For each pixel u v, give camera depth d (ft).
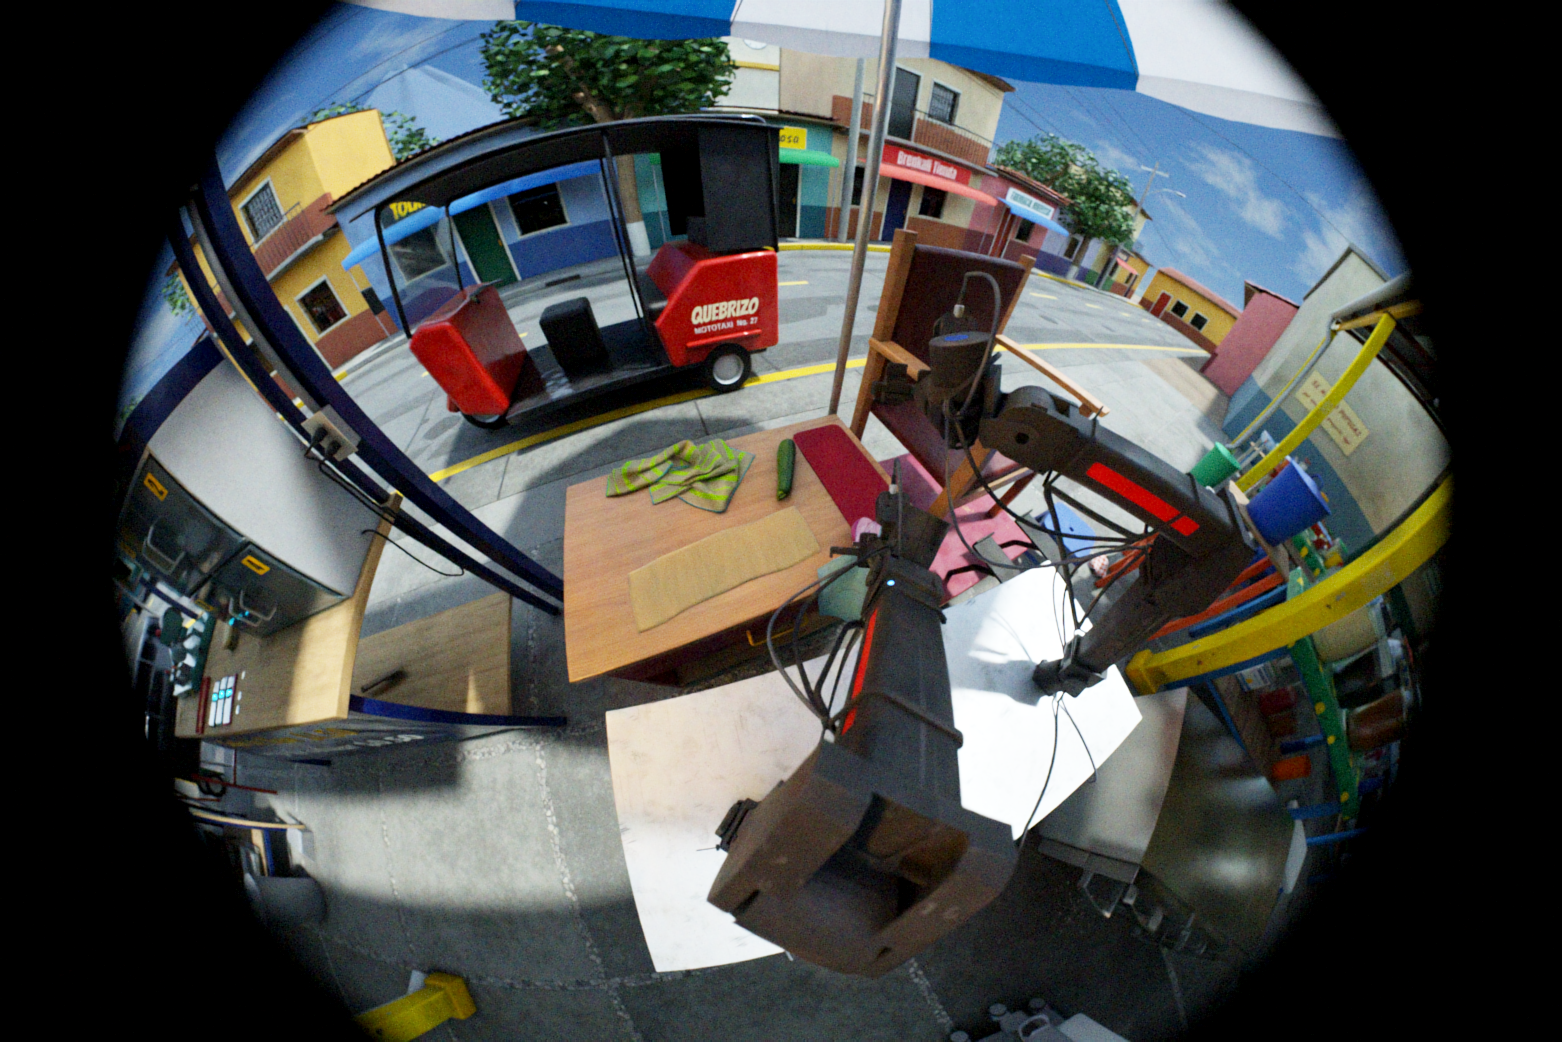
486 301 4.843
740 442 2.759
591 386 5.693
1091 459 0.682
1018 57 1.296
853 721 0.410
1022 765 1.174
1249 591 1.878
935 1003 1.101
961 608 1.737
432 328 3.380
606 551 2.031
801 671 0.665
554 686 3.331
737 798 1.143
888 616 0.635
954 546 3.898
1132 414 8.661
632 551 2.041
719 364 6.740
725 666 3.400
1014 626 1.655
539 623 3.821
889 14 0.657
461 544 4.501
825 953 0.201
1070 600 1.092
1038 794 1.068
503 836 2.086
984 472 2.695
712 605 1.836
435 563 4.210
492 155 2.166
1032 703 1.368
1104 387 9.788
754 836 0.301
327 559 0.999
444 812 2.030
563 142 3.245
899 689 0.434
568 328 5.550
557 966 1.203
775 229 4.940
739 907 0.264
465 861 1.731
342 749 1.243
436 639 2.634
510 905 1.561
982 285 2.501
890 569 0.841
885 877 0.284
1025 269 2.500
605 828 2.411
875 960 0.190
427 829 1.802
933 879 0.261
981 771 1.183
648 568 1.964
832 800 0.249
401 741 1.560
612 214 5.695
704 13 1.384
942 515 2.719
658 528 2.166
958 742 0.363
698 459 2.444
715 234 4.608
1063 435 0.700
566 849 2.177
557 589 3.523
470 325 4.123
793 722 1.365
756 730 1.337
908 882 0.292
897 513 1.323
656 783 1.156
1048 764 1.154
